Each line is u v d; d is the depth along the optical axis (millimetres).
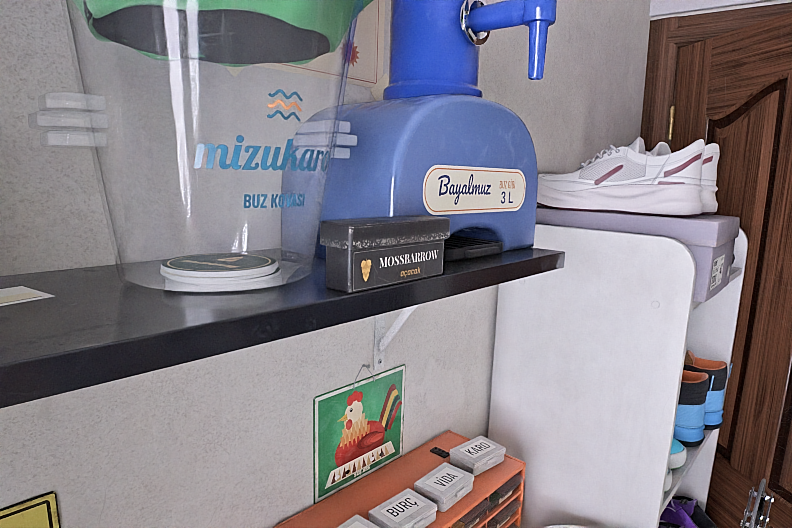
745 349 1212
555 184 934
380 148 500
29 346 260
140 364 284
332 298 386
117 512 525
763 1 1286
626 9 1337
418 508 687
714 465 1287
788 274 1085
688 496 1293
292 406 683
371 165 504
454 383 964
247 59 498
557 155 1147
